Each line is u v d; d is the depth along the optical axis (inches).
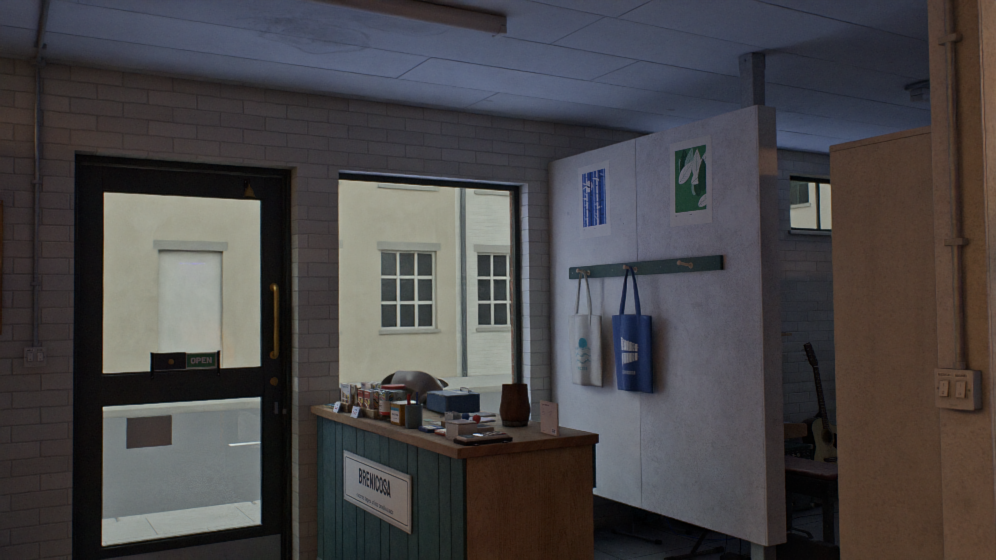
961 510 75.91
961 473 75.94
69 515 154.12
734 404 155.35
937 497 80.15
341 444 162.81
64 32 138.45
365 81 170.08
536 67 161.72
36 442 151.95
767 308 150.57
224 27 136.94
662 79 171.21
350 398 162.88
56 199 155.00
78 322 160.99
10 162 151.58
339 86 173.63
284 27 137.25
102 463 163.45
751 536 151.57
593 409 192.17
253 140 173.25
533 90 178.57
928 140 81.23
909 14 134.53
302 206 177.82
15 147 152.06
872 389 86.21
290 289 180.28
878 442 85.57
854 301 88.12
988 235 74.54
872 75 170.20
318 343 178.42
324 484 171.24
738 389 154.54
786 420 247.18
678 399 168.16
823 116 206.49
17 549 149.87
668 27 139.37
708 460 160.91
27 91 153.33
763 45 149.60
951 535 76.68
